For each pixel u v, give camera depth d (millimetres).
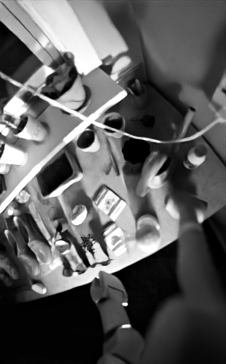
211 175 443
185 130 388
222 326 56
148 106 541
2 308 2101
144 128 539
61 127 410
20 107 463
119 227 535
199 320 62
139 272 1334
